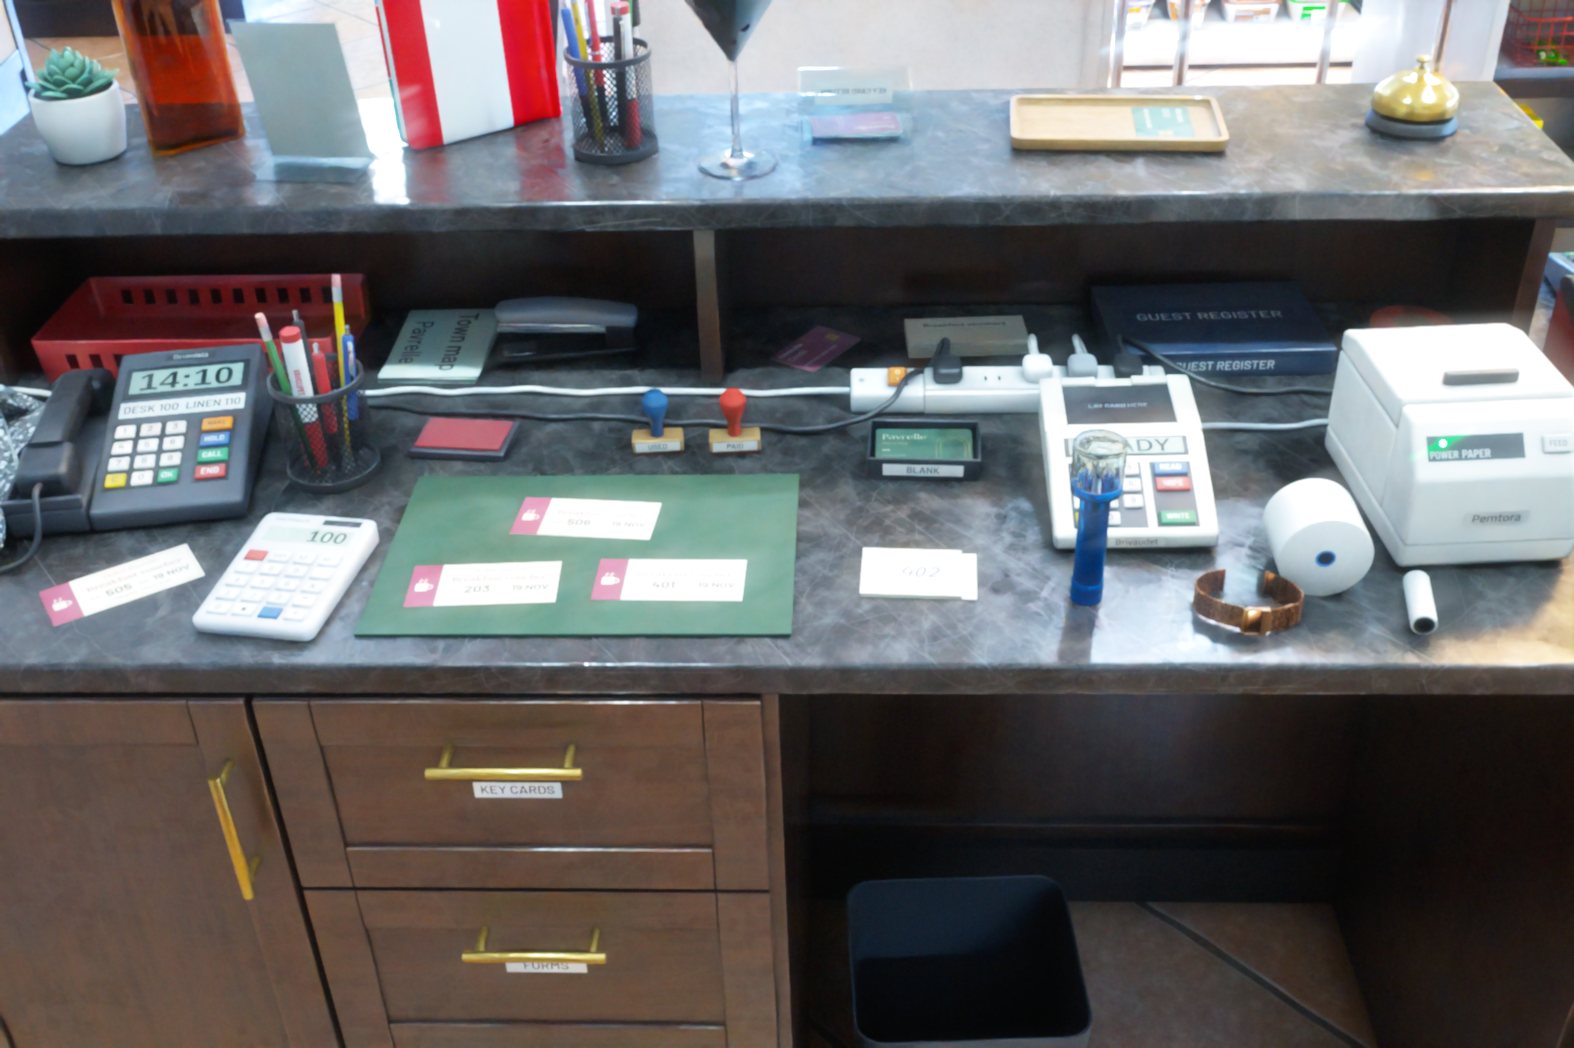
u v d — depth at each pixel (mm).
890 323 1675
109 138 1561
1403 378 1288
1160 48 4854
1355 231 1647
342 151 1546
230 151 1585
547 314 1599
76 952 1425
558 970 1406
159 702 1253
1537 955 1484
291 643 1254
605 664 1222
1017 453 1454
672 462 1459
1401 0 3208
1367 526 1342
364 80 5048
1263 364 1551
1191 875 2112
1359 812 2010
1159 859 2098
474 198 1467
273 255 1707
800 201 1445
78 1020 1476
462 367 1606
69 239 1705
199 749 1285
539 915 1369
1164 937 2092
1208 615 1240
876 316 1689
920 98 1652
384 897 1364
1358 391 1348
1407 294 1683
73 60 1534
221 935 1405
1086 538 1229
